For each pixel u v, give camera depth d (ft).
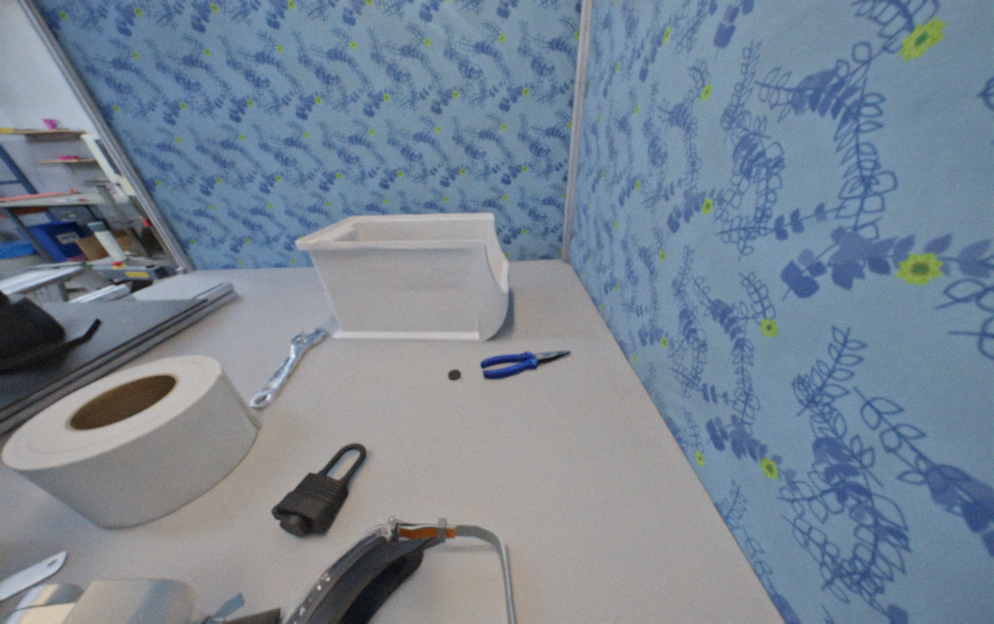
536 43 2.204
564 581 0.821
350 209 2.824
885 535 0.537
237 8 2.114
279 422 1.338
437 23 2.150
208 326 2.111
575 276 2.670
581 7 2.104
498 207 2.809
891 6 0.510
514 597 0.795
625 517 0.955
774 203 0.737
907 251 0.498
